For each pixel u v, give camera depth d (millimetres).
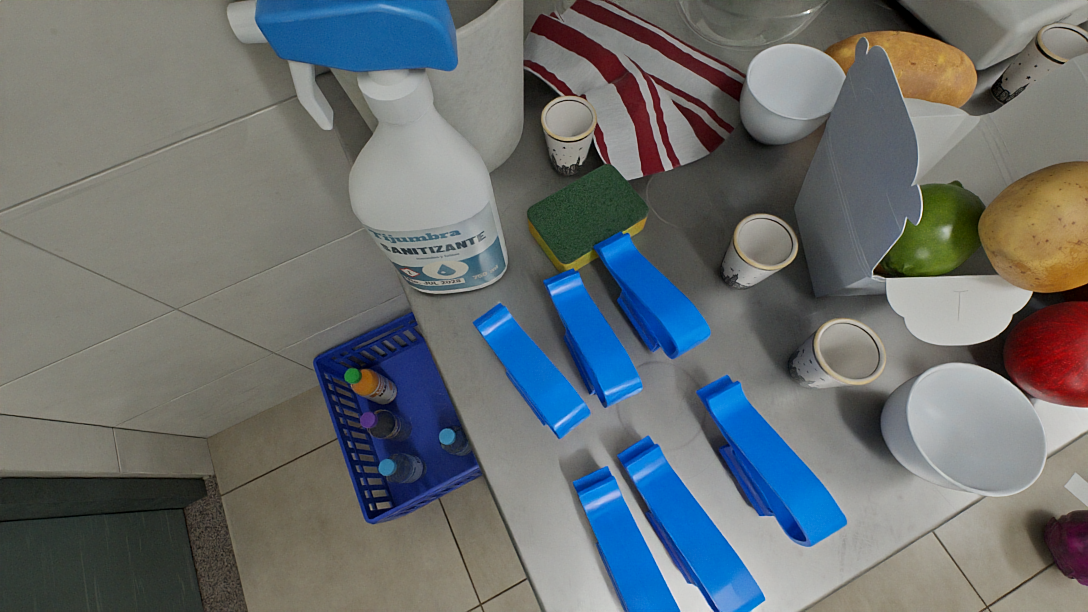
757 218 378
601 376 328
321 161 655
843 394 386
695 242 439
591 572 347
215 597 1130
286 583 1135
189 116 520
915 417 371
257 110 551
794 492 300
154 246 648
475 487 1197
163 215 612
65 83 442
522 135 488
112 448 971
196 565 1156
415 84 230
